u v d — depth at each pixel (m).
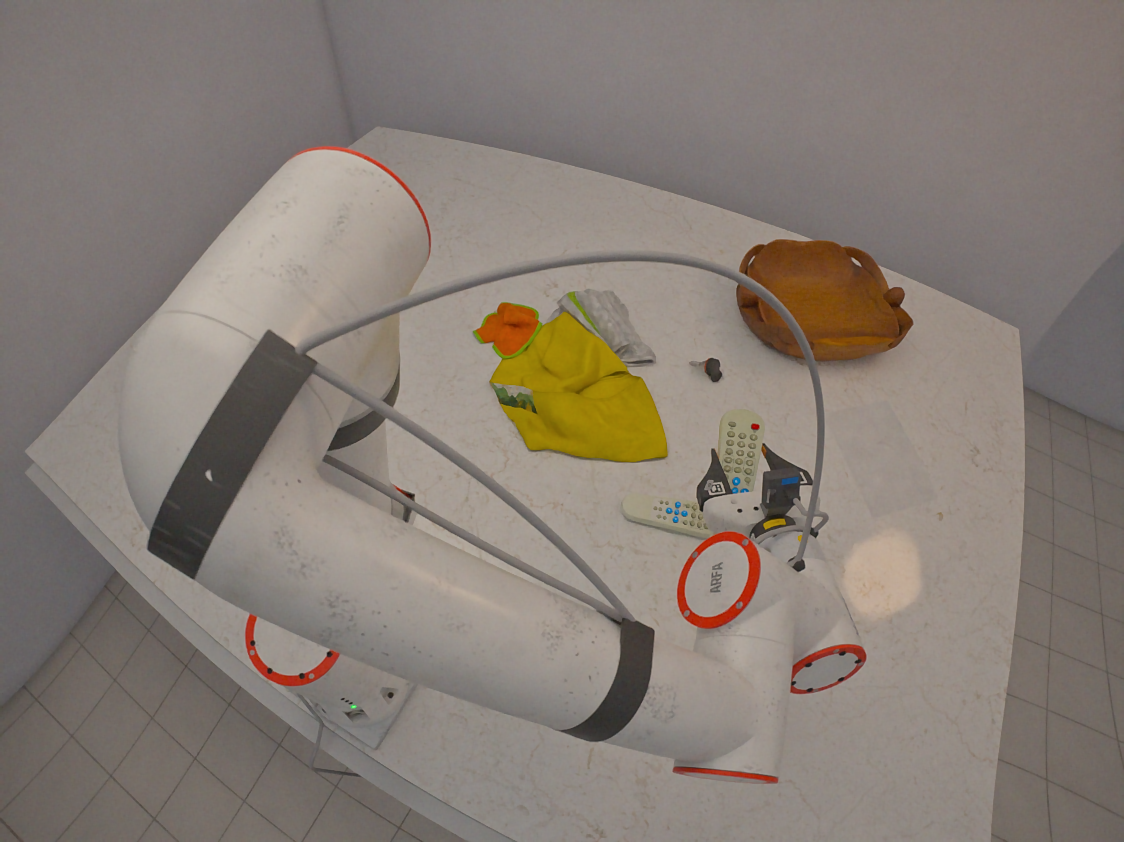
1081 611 1.472
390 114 1.793
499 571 0.307
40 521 1.292
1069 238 1.062
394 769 0.662
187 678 1.420
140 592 0.787
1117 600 1.485
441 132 1.770
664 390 1.004
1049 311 1.215
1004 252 1.184
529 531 0.859
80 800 1.205
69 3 0.965
